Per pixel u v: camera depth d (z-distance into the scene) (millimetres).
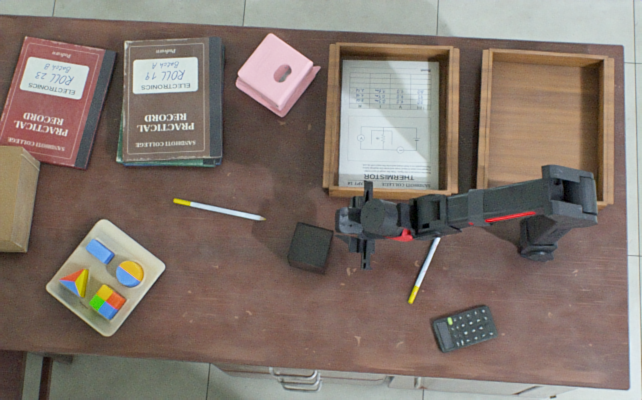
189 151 1952
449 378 1857
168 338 1890
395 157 1967
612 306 1880
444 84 2010
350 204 1784
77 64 2040
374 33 2053
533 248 1780
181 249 1938
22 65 2044
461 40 2042
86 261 1922
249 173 1977
